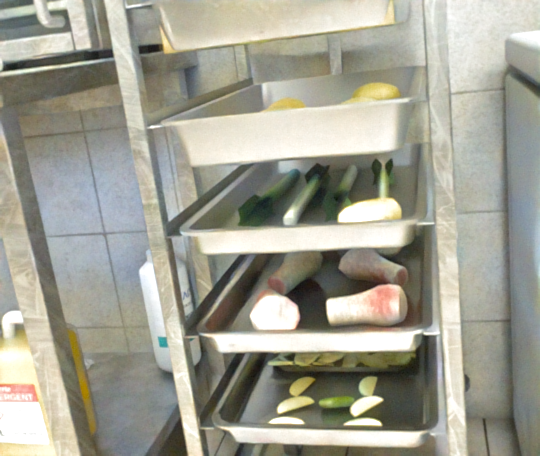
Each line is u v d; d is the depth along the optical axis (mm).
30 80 820
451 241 788
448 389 846
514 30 1271
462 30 1292
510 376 1484
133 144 844
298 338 892
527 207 1032
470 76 1314
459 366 833
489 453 1407
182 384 938
